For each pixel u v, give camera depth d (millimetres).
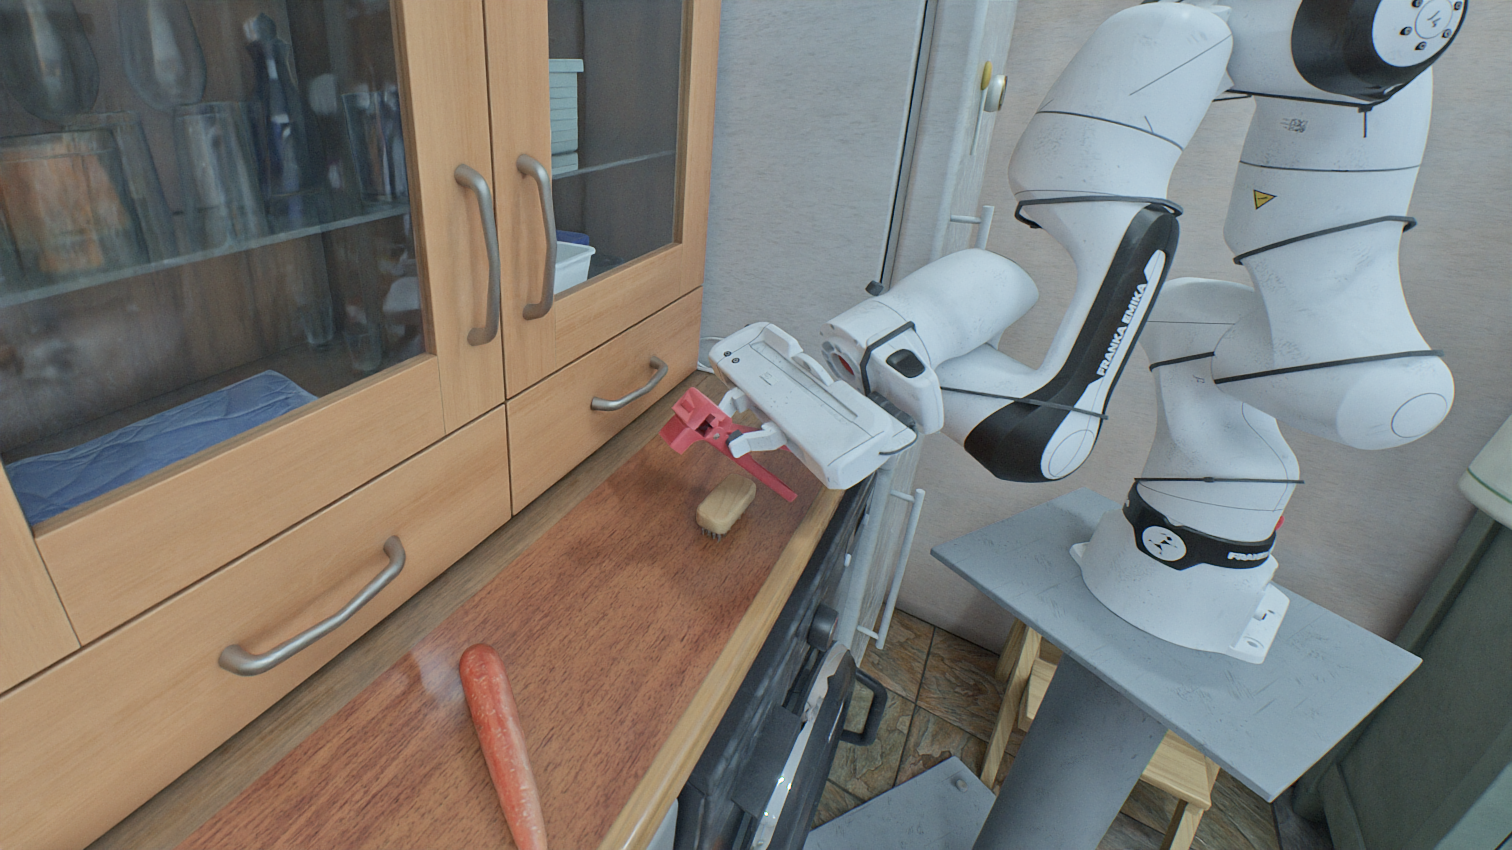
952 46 658
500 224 559
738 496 636
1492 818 623
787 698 663
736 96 852
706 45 794
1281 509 529
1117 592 631
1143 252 425
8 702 326
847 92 749
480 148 519
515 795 376
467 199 520
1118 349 445
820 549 675
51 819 355
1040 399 460
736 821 590
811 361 526
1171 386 584
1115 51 444
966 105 668
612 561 604
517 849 369
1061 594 663
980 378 506
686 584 568
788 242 859
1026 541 746
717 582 568
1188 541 568
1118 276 433
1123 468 1112
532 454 678
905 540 892
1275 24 397
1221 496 543
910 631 1456
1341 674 529
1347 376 434
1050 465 460
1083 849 724
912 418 463
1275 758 470
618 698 463
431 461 554
